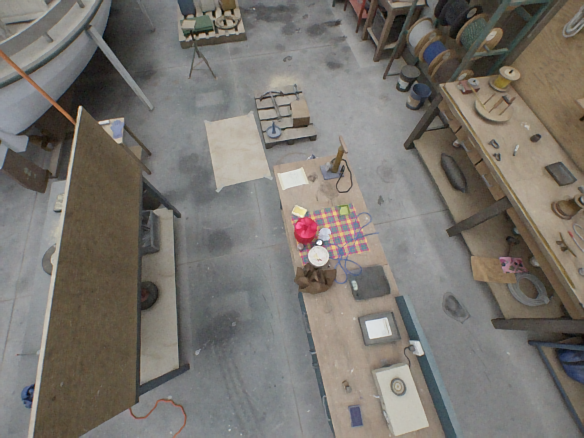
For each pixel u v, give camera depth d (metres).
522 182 1.927
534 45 2.111
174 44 3.998
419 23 2.925
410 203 2.857
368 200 2.870
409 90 3.590
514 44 2.232
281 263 2.575
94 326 1.175
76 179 1.249
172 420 2.046
